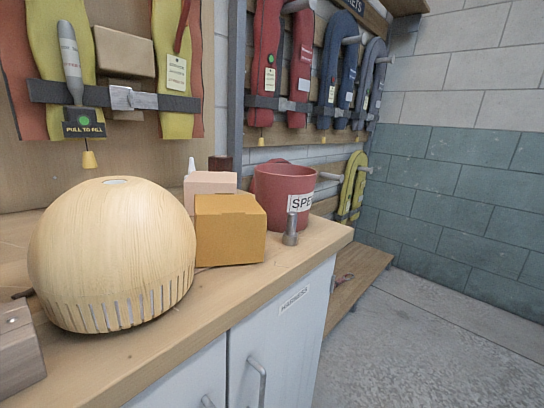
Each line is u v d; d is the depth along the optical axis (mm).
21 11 429
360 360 1220
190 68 649
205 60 792
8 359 200
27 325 217
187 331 282
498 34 1420
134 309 260
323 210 1666
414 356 1261
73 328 253
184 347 278
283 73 1057
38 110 476
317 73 1283
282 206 521
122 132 669
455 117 1619
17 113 457
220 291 350
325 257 509
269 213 537
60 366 235
